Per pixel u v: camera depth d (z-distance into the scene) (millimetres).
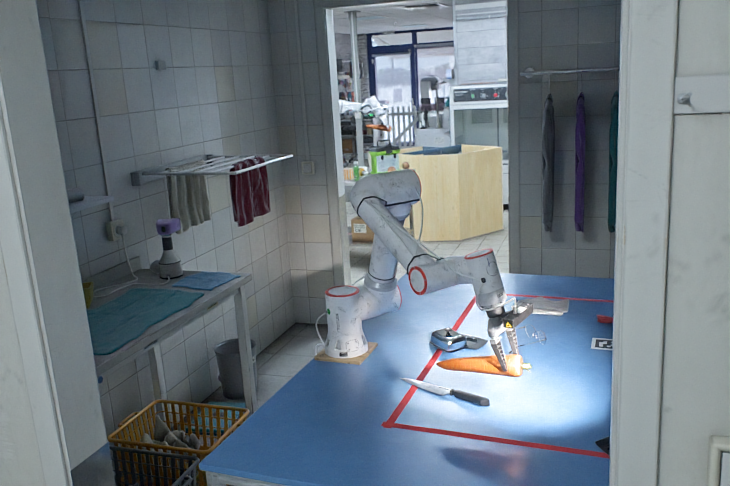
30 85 1373
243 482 1721
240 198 3327
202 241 3797
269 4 4459
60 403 1467
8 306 1442
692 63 931
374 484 1611
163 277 3064
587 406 1913
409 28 14514
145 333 2416
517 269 4344
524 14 3982
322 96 4482
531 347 2331
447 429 1836
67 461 1495
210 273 3094
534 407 1925
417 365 2243
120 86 3131
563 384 2051
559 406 1922
